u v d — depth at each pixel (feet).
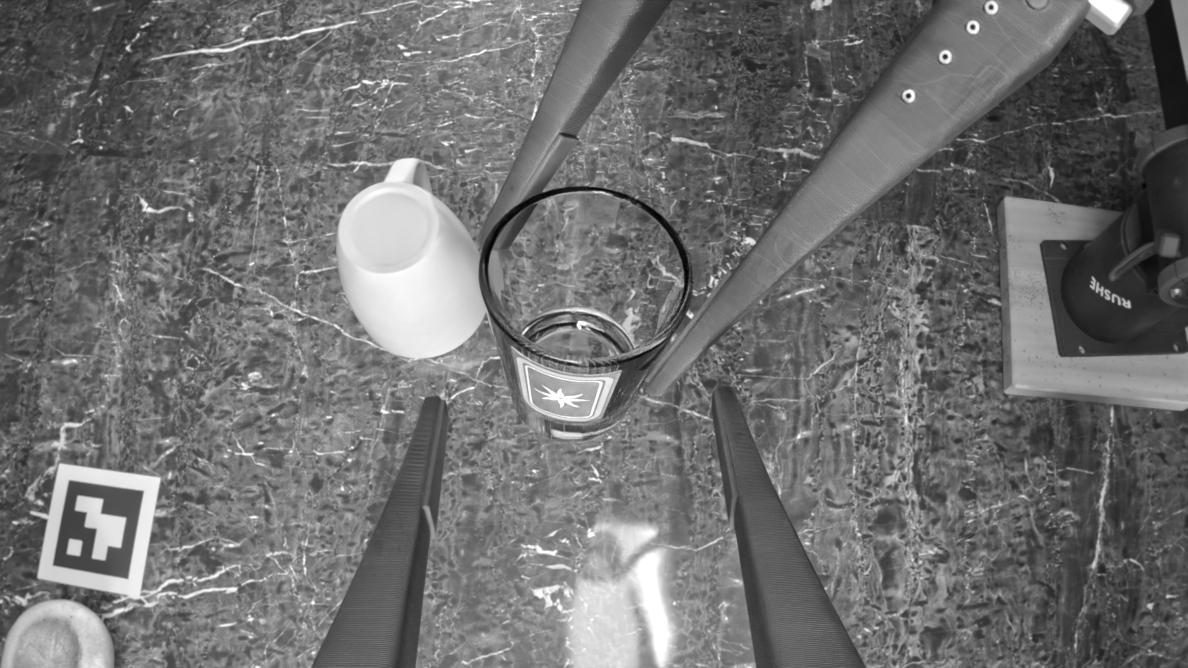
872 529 1.767
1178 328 1.778
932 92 0.577
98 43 2.171
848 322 1.900
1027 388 1.793
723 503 1.790
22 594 1.749
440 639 1.720
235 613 1.738
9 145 2.086
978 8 0.555
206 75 2.126
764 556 0.540
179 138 2.073
